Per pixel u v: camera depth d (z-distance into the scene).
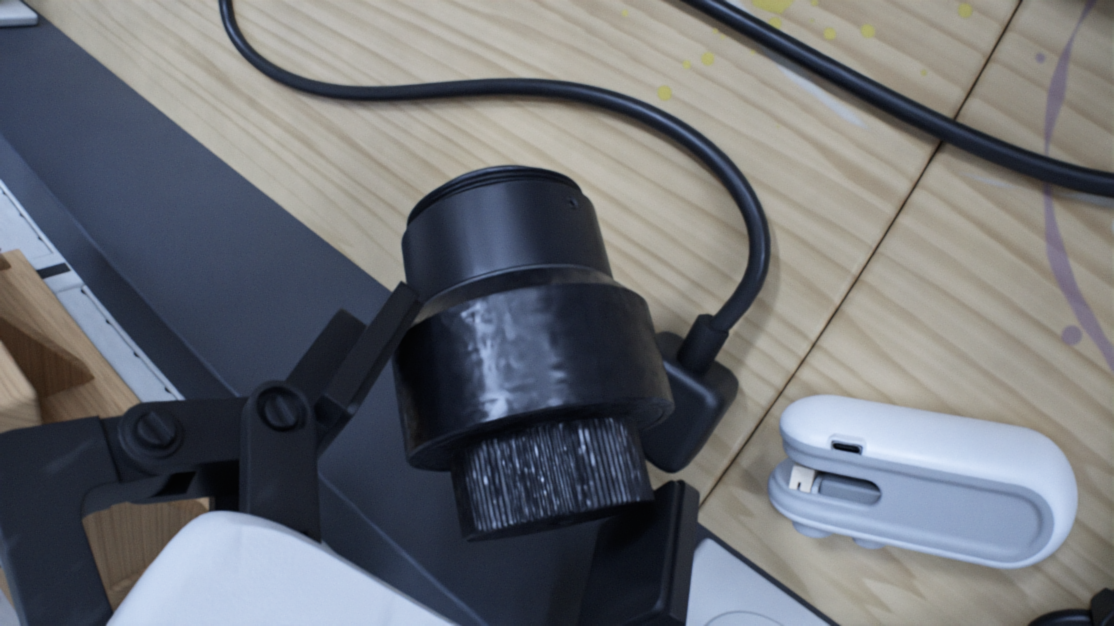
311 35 0.306
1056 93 0.163
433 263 0.166
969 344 0.197
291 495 0.111
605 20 0.230
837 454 0.197
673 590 0.145
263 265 0.307
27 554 0.087
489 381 0.145
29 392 0.128
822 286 0.218
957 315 0.196
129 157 0.339
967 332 0.196
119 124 0.363
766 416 0.244
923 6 0.175
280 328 0.278
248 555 0.094
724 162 0.216
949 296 0.196
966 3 0.169
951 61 0.176
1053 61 0.161
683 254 0.242
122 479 0.104
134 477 0.105
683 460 0.239
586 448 0.150
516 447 0.150
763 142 0.214
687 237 0.239
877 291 0.208
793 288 0.224
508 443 0.151
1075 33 0.155
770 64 0.205
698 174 0.230
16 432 0.095
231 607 0.087
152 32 0.378
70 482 0.097
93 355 0.253
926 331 0.203
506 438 0.151
